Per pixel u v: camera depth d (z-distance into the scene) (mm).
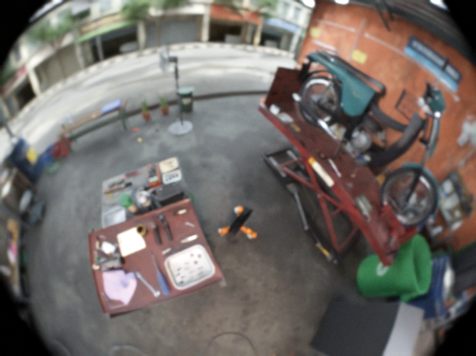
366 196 1024
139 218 584
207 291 1023
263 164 2005
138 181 846
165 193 724
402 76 1168
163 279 441
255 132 2423
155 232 544
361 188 1071
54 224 865
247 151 2111
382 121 753
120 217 678
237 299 1015
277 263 1260
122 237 510
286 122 1421
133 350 463
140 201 606
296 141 1333
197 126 2310
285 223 1531
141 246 512
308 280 1169
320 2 1524
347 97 910
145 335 620
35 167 943
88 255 886
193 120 2401
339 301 1013
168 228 571
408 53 842
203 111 2620
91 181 1384
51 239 741
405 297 504
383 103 1716
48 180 1132
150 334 643
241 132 2365
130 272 432
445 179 909
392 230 820
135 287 401
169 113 2465
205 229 1371
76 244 888
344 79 880
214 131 2284
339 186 1044
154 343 594
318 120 1160
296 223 1546
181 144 2011
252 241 1369
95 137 1858
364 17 1085
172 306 875
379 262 981
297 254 1332
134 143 1898
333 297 1047
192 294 982
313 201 1758
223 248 1288
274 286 1119
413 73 957
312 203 1737
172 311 846
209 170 1809
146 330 658
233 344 736
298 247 1379
